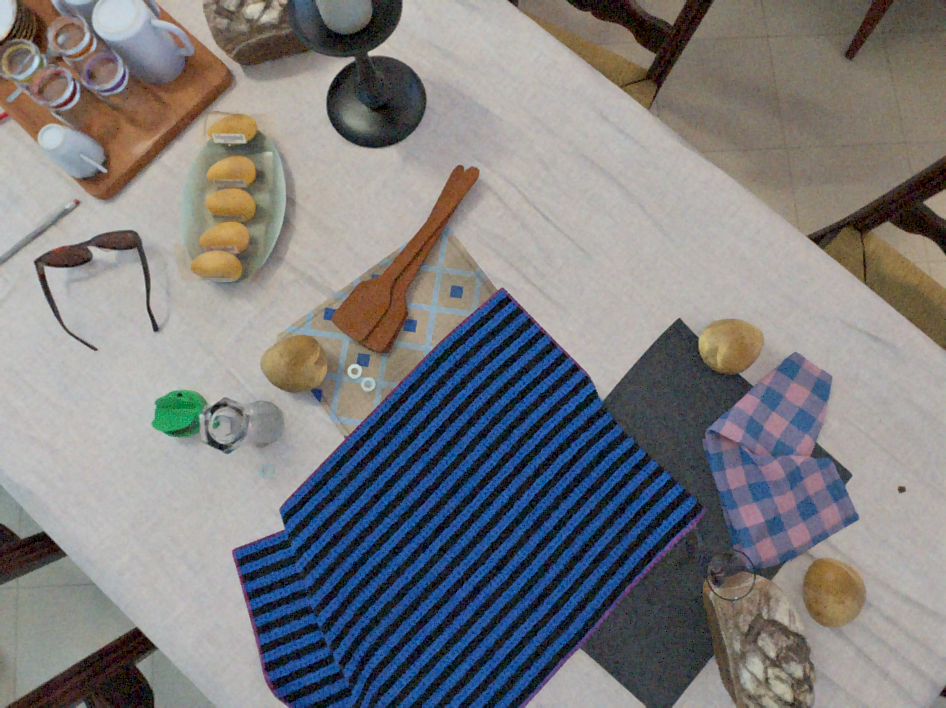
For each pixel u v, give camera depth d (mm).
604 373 679
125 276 695
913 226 941
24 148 720
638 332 686
